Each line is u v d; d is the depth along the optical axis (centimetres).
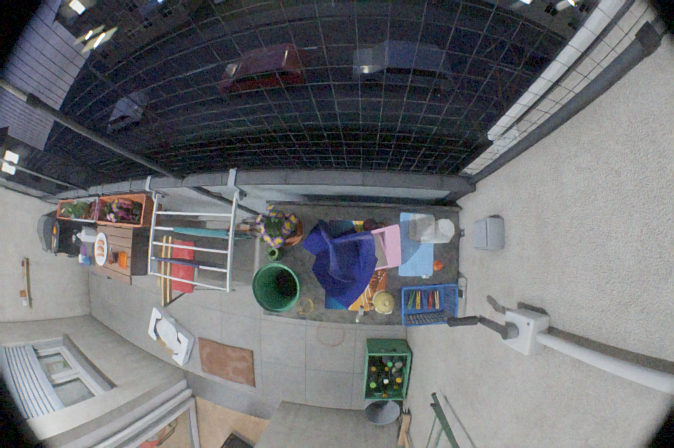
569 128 26.4
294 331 165.5
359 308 78.7
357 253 82.6
